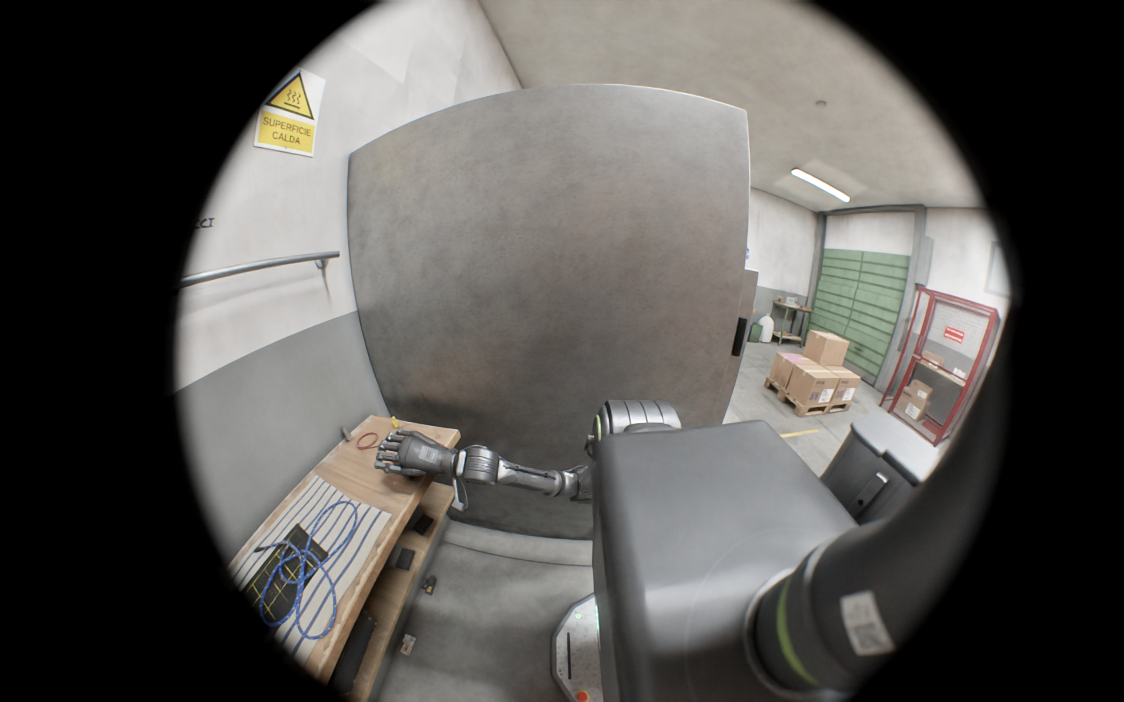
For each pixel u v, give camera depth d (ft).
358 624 0.612
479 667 1.356
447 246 1.726
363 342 2.085
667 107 1.201
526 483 1.665
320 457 1.342
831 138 3.961
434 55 1.295
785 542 0.286
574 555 3.383
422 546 1.763
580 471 2.084
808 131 4.313
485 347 2.132
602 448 0.591
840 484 0.391
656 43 2.677
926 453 0.222
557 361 2.184
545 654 1.733
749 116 4.991
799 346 15.531
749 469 0.478
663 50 2.905
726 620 0.190
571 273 1.857
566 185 1.549
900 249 5.874
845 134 3.309
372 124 1.197
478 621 2.027
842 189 7.032
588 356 2.160
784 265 14.186
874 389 8.501
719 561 0.287
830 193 8.164
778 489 0.406
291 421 1.059
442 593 2.289
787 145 5.856
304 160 0.674
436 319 2.011
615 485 0.471
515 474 1.605
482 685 1.116
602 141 1.378
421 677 0.921
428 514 2.169
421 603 2.000
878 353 8.352
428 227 1.636
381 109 1.181
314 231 1.113
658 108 1.212
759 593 0.213
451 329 2.056
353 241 1.593
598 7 1.618
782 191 10.877
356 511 1.046
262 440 0.716
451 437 2.071
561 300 1.951
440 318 2.008
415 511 2.108
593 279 1.876
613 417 0.914
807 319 14.135
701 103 1.146
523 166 1.465
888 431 0.338
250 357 0.660
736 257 1.744
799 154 6.095
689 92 4.625
